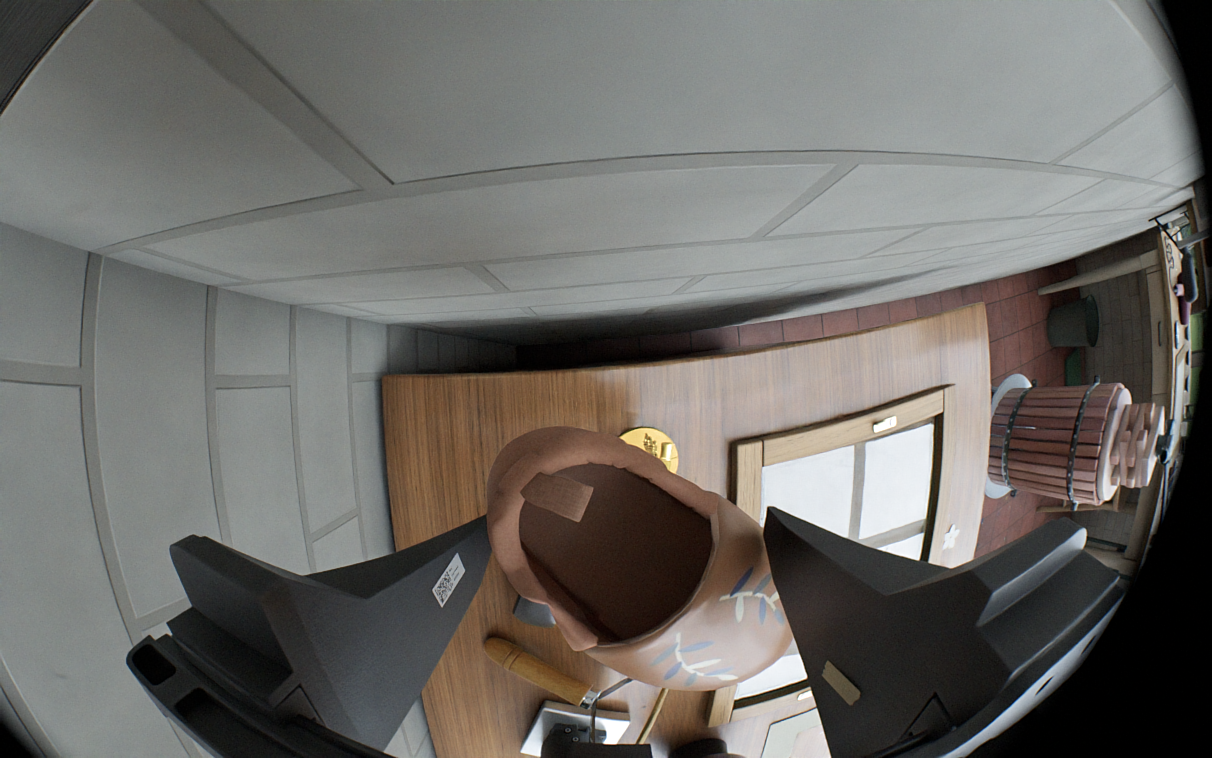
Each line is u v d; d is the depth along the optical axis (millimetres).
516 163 82
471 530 95
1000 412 667
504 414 332
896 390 276
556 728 226
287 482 215
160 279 146
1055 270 833
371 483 320
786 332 1080
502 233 127
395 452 337
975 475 227
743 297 358
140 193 72
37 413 71
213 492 154
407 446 337
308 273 165
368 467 320
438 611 74
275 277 170
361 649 51
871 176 86
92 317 106
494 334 618
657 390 318
